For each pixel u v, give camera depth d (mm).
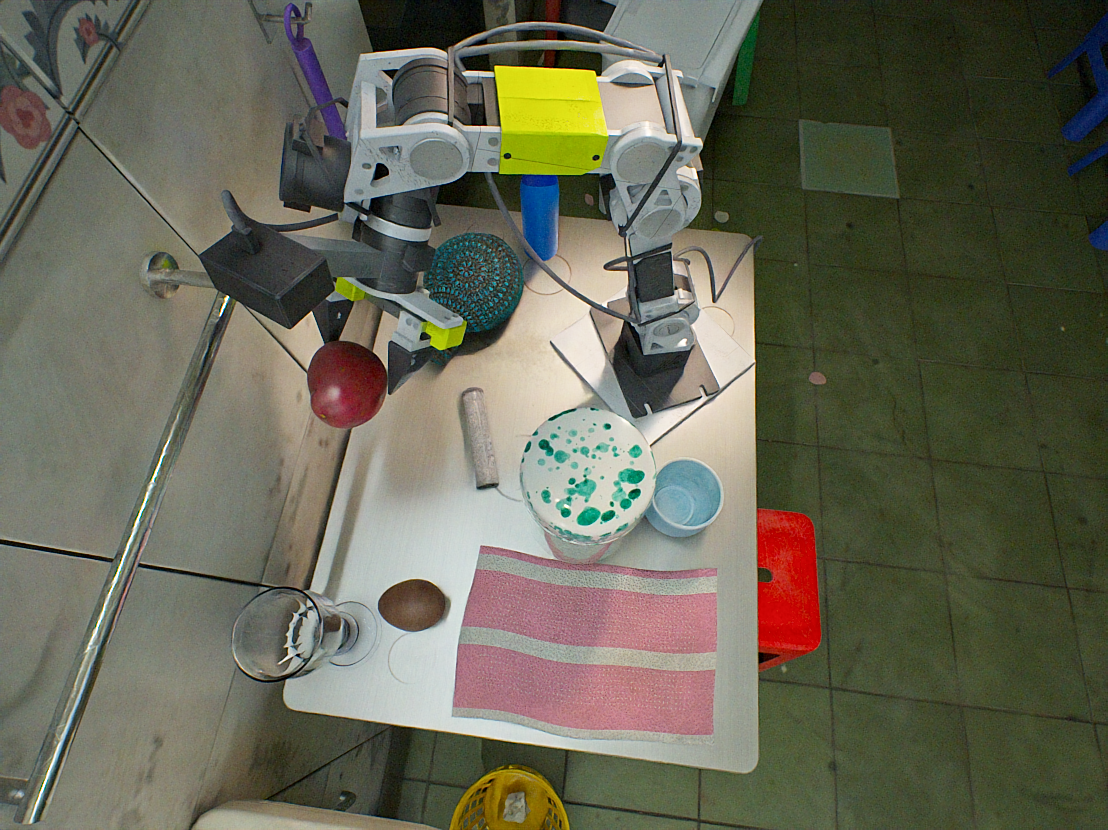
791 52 2090
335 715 645
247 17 504
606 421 580
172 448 378
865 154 1909
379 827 559
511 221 494
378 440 764
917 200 1840
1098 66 1853
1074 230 1796
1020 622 1373
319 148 406
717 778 1257
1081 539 1445
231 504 564
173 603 495
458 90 394
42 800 306
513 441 763
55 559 373
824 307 1695
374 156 384
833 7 2180
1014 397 1588
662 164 422
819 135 1940
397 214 454
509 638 670
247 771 656
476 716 639
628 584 691
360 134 371
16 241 325
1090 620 1374
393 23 2148
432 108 374
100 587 413
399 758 1272
